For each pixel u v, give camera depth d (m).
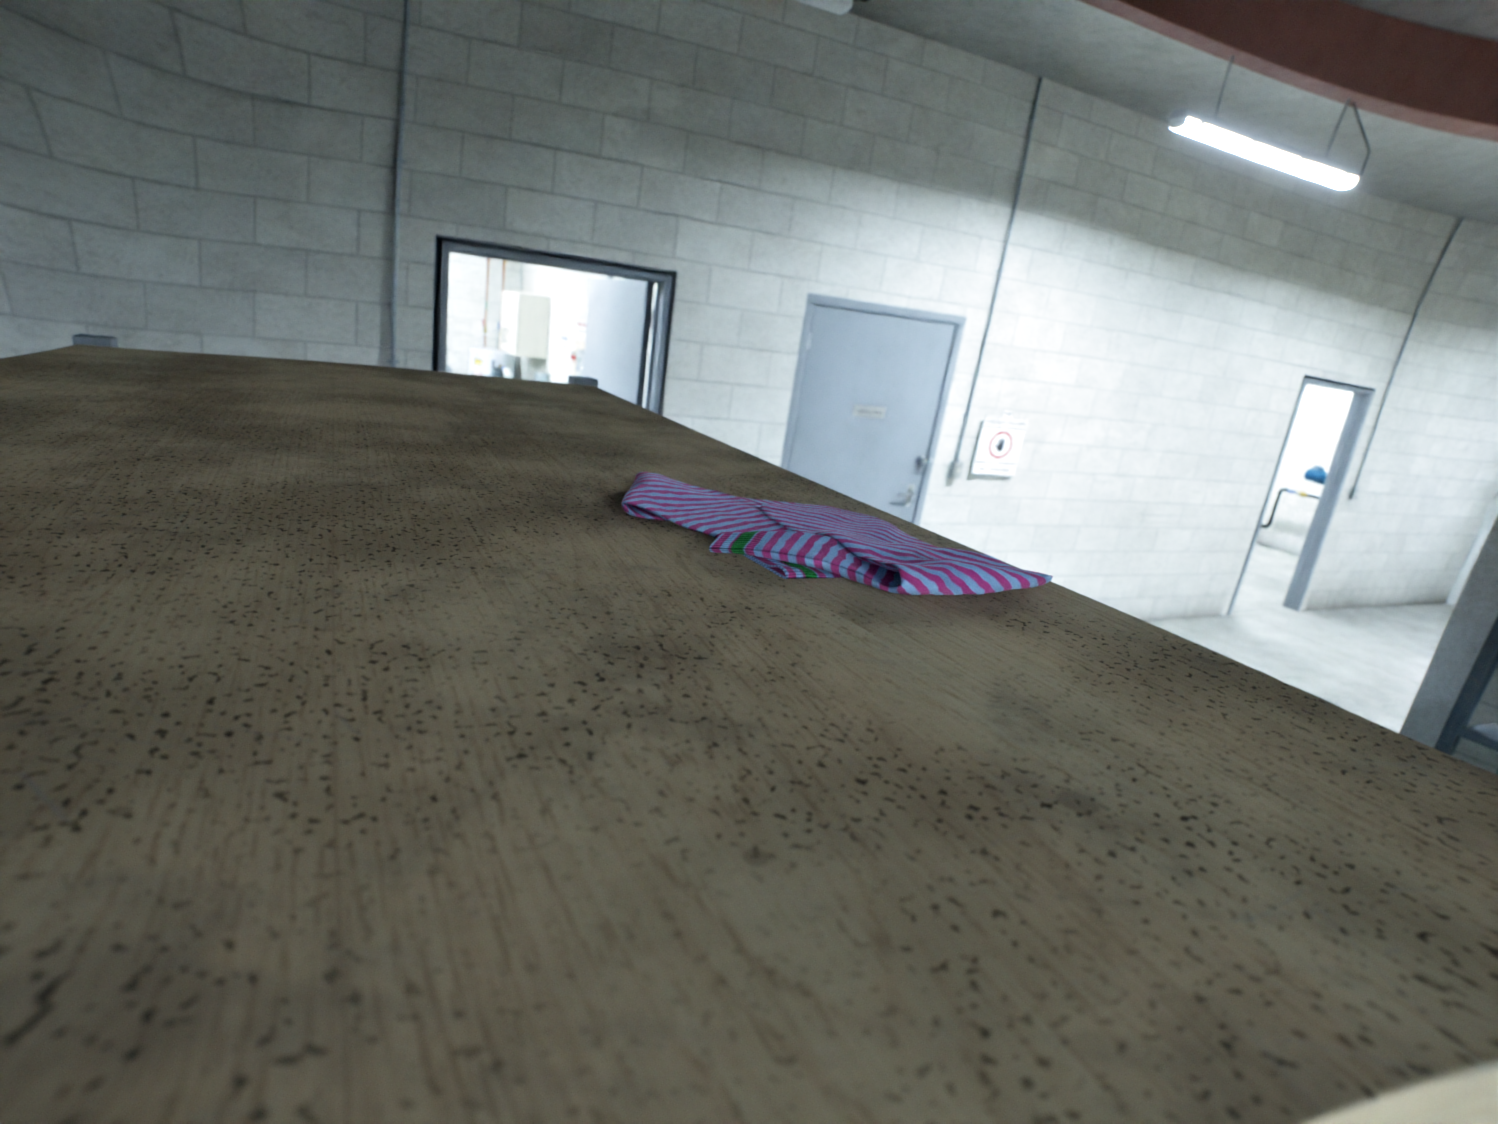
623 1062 0.124
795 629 0.316
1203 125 3.363
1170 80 4.338
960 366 5.083
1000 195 4.783
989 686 0.286
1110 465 5.910
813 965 0.149
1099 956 0.160
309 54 3.245
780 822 0.191
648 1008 0.135
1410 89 3.763
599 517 0.449
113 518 0.341
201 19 3.098
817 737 0.233
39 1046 0.116
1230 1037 0.143
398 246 3.630
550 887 0.160
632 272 4.080
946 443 5.245
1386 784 0.249
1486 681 2.309
